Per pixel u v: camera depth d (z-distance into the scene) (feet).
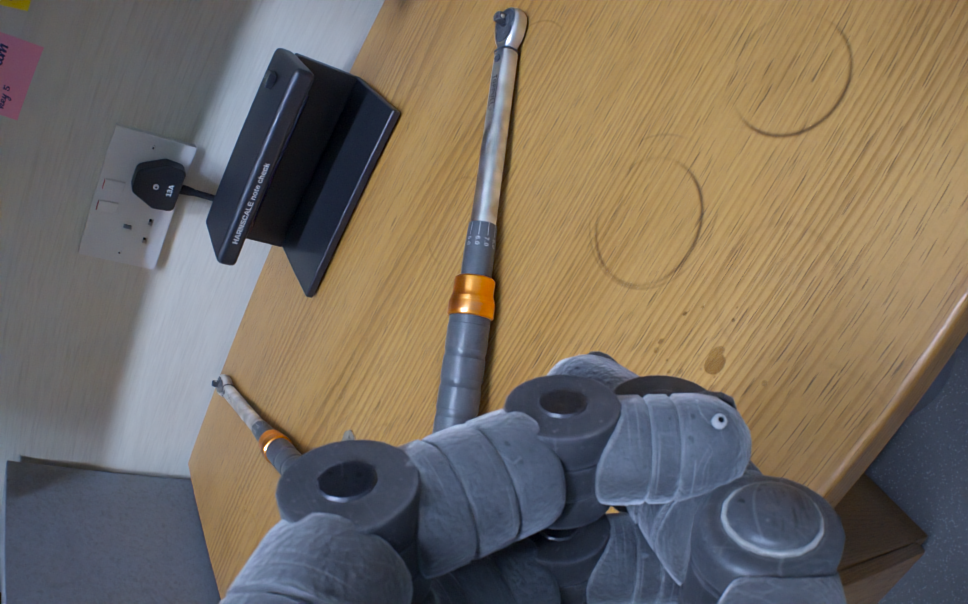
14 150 1.900
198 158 2.216
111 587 2.242
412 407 1.587
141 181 2.067
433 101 1.761
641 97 1.196
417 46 1.890
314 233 2.102
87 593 2.161
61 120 1.926
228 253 1.964
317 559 0.297
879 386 0.783
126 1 1.821
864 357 0.807
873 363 0.795
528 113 1.445
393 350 1.693
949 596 2.394
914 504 2.631
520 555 0.427
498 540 0.368
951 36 0.747
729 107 1.040
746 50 1.026
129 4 1.831
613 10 1.288
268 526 2.100
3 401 2.347
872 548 2.099
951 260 0.728
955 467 2.513
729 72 1.048
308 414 1.998
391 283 1.757
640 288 1.131
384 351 1.725
